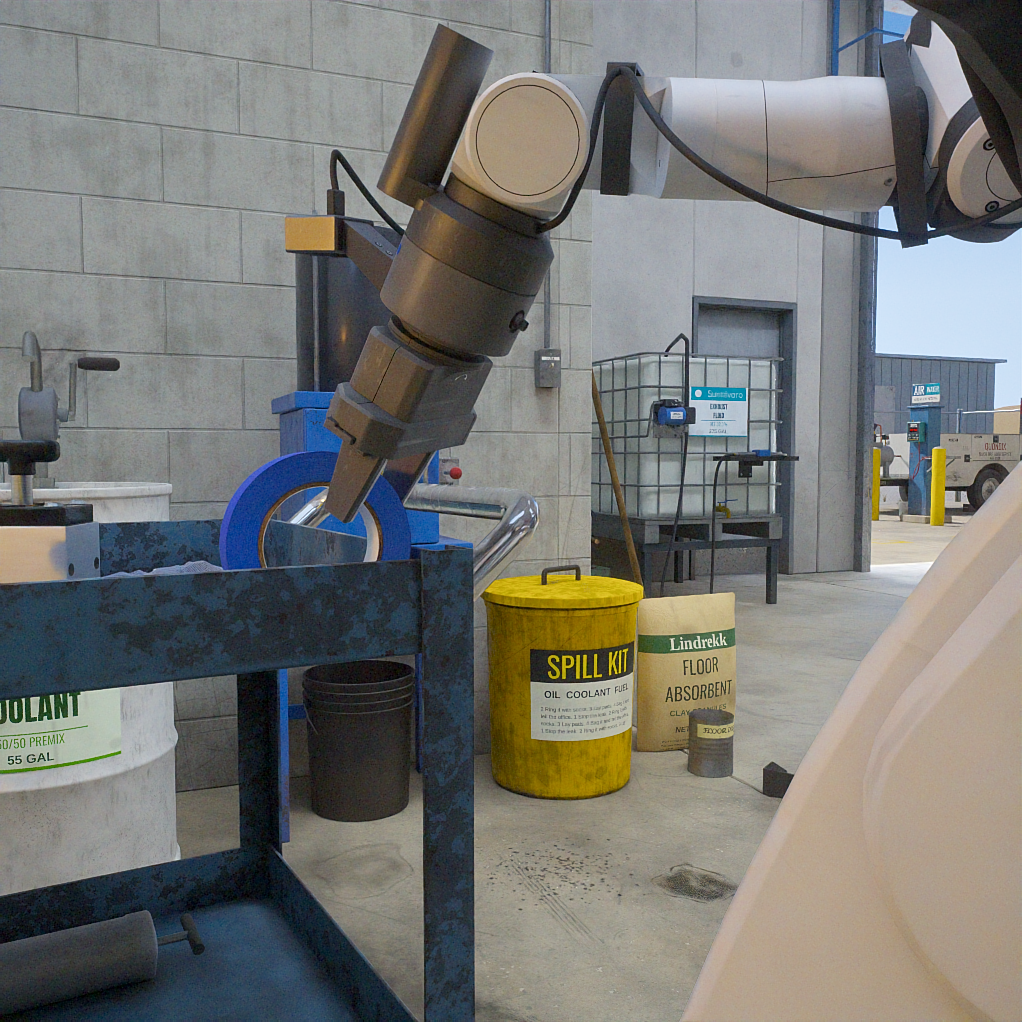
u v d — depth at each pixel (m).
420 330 0.563
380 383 0.581
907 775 0.127
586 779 2.644
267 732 1.019
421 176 0.552
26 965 0.793
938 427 13.572
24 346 2.061
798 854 0.150
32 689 0.492
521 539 0.651
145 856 2.065
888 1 7.762
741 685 3.969
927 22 0.536
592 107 0.581
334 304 2.396
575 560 3.131
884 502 19.537
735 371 5.938
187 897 0.982
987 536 0.127
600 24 6.773
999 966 0.119
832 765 0.145
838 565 7.846
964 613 0.130
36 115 2.476
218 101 2.639
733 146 0.526
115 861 1.996
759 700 3.726
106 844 1.979
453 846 0.616
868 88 0.525
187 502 2.670
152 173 2.587
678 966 1.785
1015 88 0.162
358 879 2.152
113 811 1.988
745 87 0.529
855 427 7.828
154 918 0.967
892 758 0.129
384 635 0.588
